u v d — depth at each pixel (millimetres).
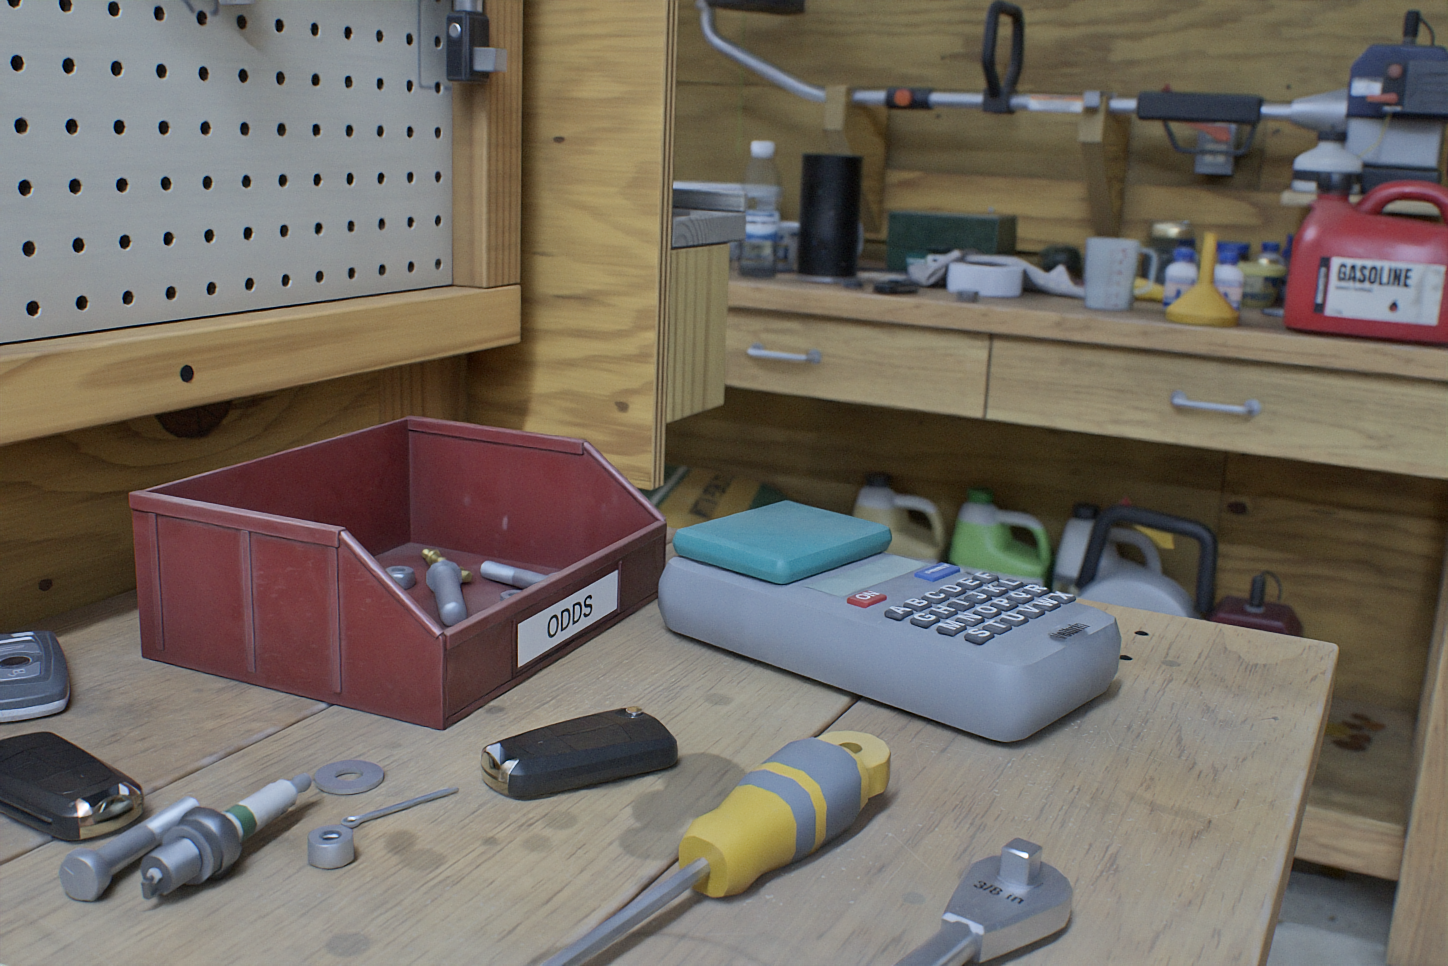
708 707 601
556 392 928
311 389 822
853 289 2227
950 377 2151
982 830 502
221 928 422
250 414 781
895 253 2521
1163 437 2025
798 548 646
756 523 684
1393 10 2277
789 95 2776
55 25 594
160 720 565
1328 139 2072
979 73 2601
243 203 704
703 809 511
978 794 530
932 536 2749
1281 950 2081
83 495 689
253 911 432
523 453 759
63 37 598
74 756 497
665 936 428
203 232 683
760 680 633
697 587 659
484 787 521
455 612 668
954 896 428
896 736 578
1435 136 2079
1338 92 2152
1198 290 1982
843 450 2872
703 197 981
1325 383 1913
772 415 2928
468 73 803
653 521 735
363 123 772
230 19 679
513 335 886
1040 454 2689
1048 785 539
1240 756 571
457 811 501
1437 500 2391
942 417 2763
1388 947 2044
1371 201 1894
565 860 471
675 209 979
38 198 599
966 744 573
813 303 2197
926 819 509
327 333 736
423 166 823
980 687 563
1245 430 1972
